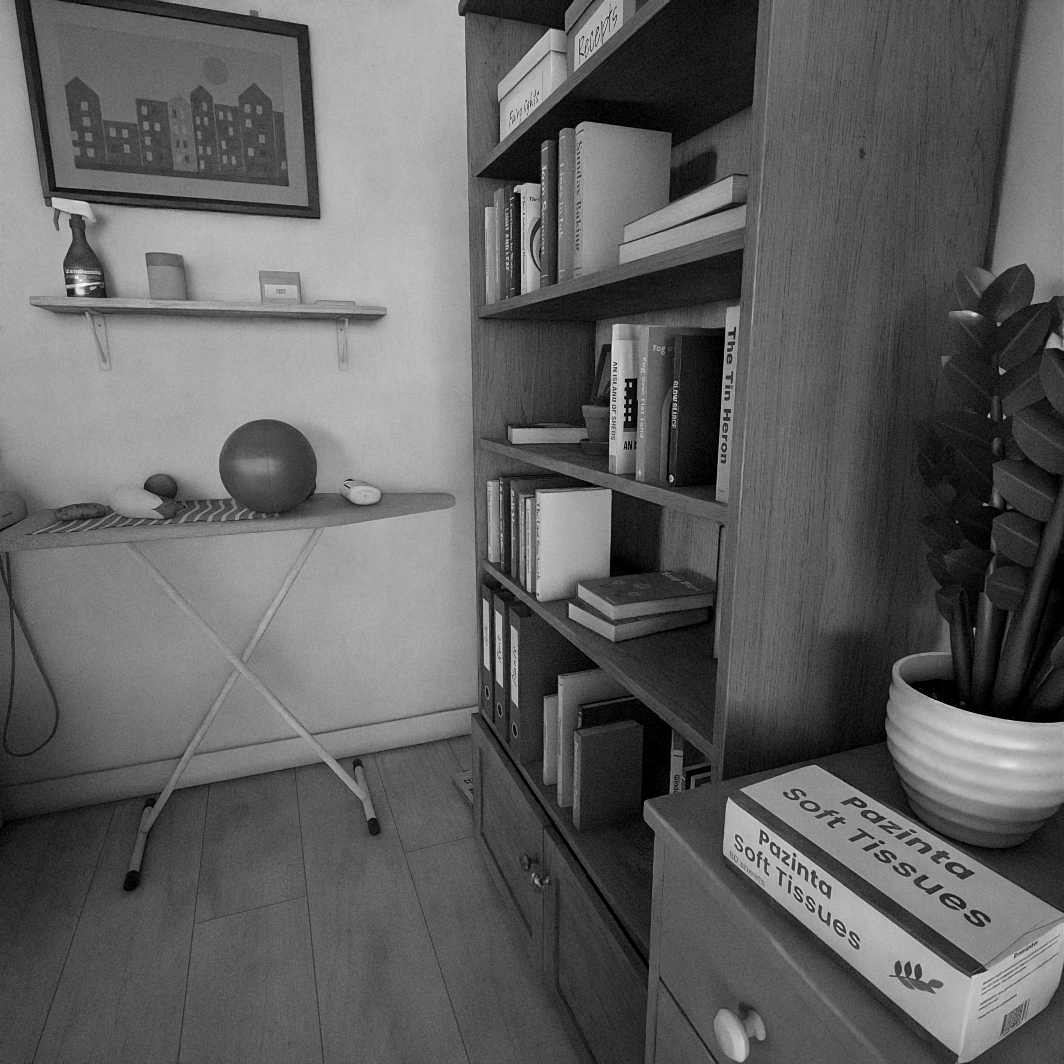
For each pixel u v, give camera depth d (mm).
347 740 2233
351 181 1912
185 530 1546
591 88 963
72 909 1611
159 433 1873
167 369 1849
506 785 1434
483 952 1487
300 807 1988
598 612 1118
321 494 1945
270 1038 1296
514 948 1497
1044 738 538
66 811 1974
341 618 2155
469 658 2339
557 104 1020
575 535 1263
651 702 898
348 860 1770
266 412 1957
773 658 739
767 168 616
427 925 1561
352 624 2172
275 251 1881
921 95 657
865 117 641
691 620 1145
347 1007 1359
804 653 753
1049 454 530
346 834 1871
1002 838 582
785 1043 507
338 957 1476
